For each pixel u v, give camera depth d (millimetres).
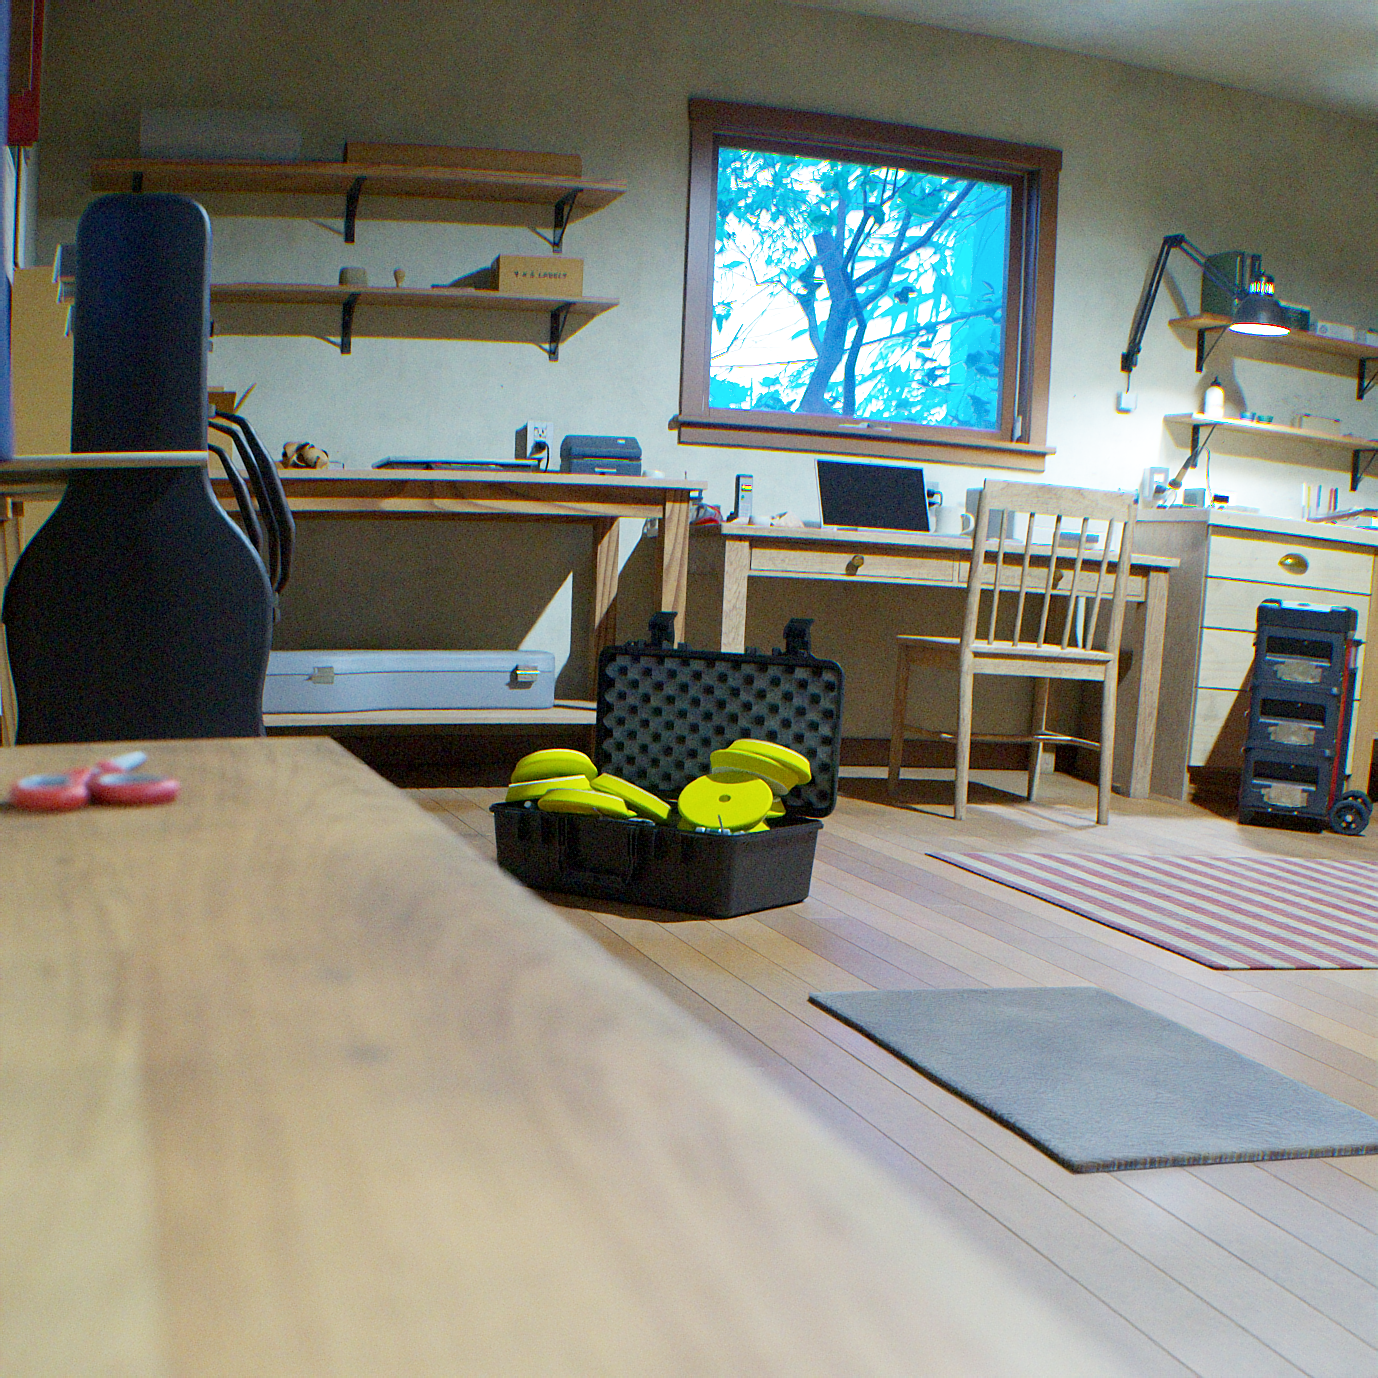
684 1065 376
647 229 4390
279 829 690
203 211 1974
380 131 4110
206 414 2086
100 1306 248
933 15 4222
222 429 2295
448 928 507
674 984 2335
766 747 2807
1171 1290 1381
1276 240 4812
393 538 4571
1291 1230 1518
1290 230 4809
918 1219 291
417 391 4426
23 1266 260
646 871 2819
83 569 2117
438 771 4673
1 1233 273
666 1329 247
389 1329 244
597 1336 244
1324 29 3915
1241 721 4686
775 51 4253
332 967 456
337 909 532
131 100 3914
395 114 4099
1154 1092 1891
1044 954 2616
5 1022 397
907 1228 287
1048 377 4814
